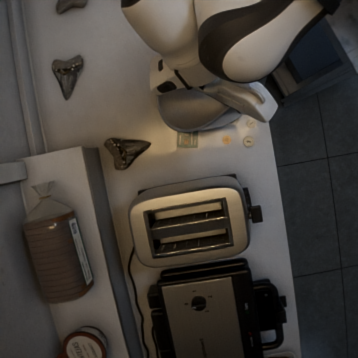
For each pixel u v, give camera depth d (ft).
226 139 2.968
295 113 5.676
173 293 2.777
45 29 3.028
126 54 2.984
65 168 2.653
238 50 1.123
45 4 3.006
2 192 2.432
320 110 5.633
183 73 1.614
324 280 5.887
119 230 3.136
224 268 2.915
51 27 3.021
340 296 5.887
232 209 2.399
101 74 3.020
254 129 2.945
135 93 3.009
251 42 1.102
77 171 2.646
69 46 3.022
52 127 3.105
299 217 5.829
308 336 6.008
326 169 5.713
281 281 3.045
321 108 5.628
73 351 2.611
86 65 3.025
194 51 1.500
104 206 2.968
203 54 1.210
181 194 2.423
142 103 3.011
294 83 5.164
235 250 2.425
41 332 2.553
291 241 5.879
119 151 2.987
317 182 5.747
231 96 1.746
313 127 5.670
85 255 2.617
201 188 2.432
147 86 2.994
